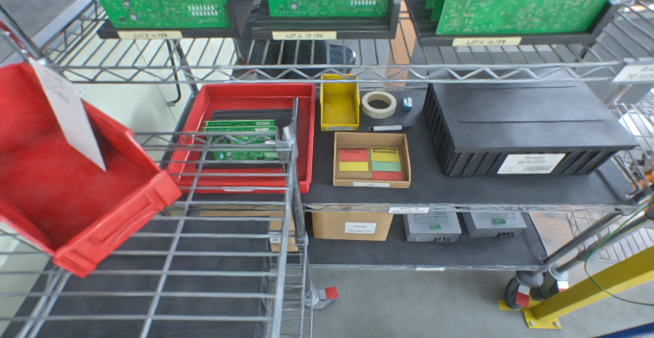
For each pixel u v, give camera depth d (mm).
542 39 476
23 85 458
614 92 1033
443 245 1099
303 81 487
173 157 795
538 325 1192
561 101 790
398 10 465
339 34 497
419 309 1240
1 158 469
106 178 442
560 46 1262
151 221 631
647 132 1820
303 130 914
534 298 1258
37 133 497
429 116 900
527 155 727
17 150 478
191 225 624
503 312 1227
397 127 905
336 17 522
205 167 823
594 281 909
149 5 484
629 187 776
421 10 533
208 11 490
